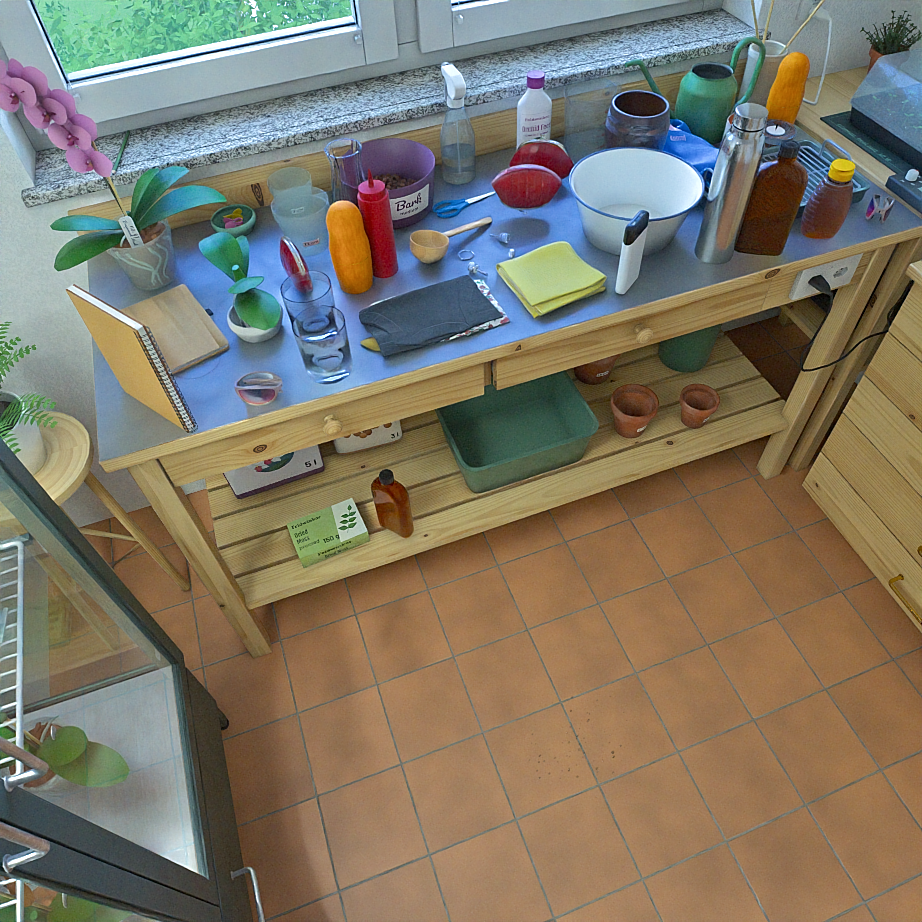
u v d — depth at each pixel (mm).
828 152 1510
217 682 1785
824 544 1946
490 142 1609
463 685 1754
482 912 1458
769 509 2023
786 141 1212
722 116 1562
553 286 1299
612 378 2031
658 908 1448
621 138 1424
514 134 1615
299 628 1865
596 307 1290
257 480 1791
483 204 1503
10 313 1535
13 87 1024
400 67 1572
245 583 1681
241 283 1148
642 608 1857
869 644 1768
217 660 1820
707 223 1300
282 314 1269
